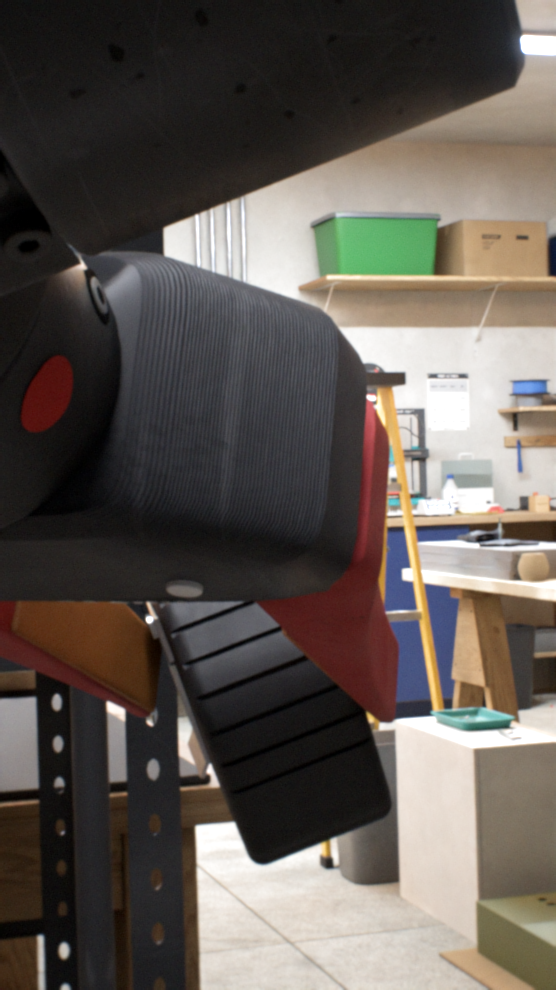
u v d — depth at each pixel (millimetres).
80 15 157
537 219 8363
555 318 8388
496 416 8286
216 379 249
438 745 4125
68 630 360
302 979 3698
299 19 159
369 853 4518
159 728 1190
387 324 8116
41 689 1560
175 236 7799
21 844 1674
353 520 262
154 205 176
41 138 163
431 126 7798
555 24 6063
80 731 822
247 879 4628
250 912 4278
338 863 4787
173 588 256
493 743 3978
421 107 175
